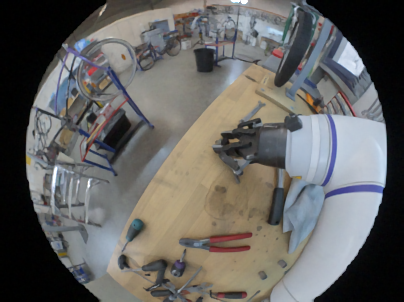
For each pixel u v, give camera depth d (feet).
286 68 0.538
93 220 2.513
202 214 0.695
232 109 1.025
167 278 0.428
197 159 0.844
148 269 0.390
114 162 3.721
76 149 4.183
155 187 0.767
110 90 6.550
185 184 0.777
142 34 5.467
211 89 5.073
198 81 5.417
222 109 1.025
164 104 4.765
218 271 0.487
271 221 0.582
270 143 0.397
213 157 0.847
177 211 0.702
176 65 6.647
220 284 0.409
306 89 1.327
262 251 0.537
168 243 0.598
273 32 6.964
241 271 0.468
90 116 3.857
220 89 5.069
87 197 2.158
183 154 0.862
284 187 0.733
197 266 0.514
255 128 0.610
